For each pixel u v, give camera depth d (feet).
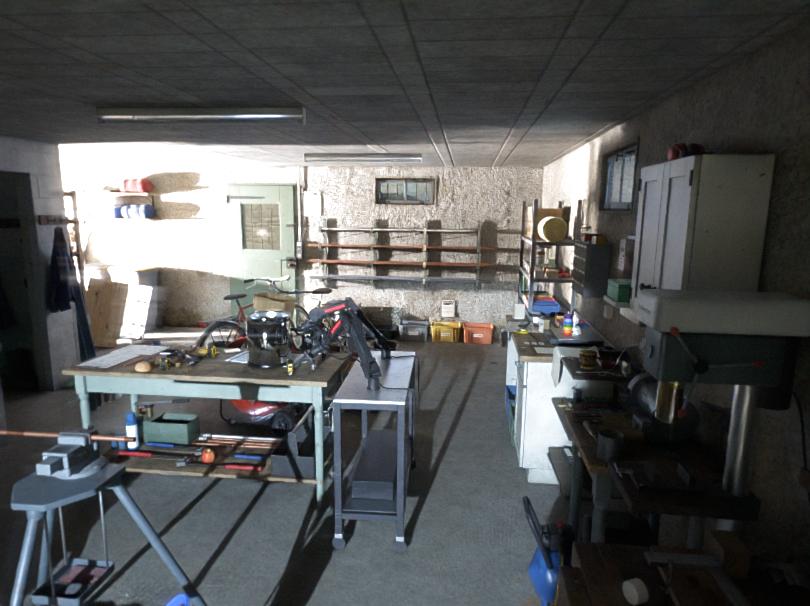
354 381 9.554
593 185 13.721
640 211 7.310
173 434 11.681
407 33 5.590
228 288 25.145
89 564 5.885
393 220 23.730
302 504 10.510
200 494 10.836
